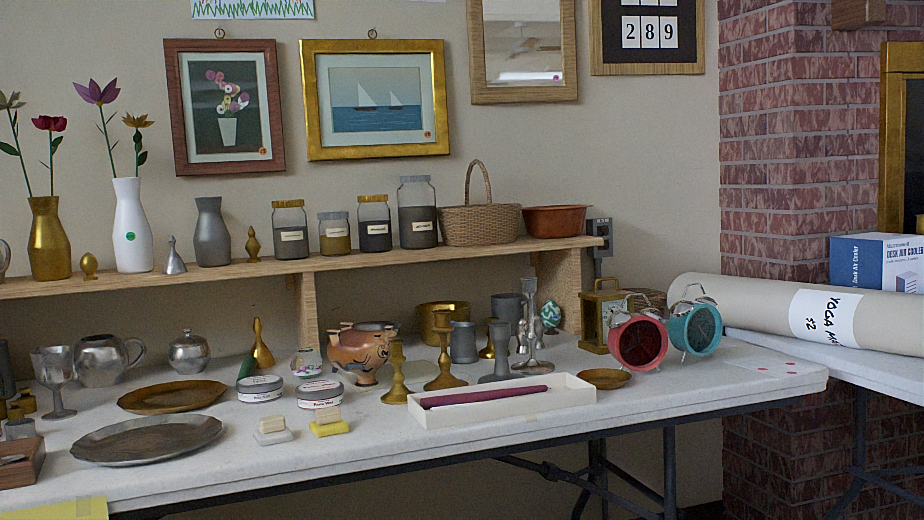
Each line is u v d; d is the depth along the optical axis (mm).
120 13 1731
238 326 1882
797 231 2019
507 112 2046
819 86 1995
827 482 2137
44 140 1709
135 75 1754
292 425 1312
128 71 1748
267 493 1211
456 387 1382
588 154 2133
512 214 1845
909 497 1673
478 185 2041
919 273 1865
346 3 1886
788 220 2023
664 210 2228
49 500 1066
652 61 2146
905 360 1513
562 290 1927
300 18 1855
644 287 2233
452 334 1675
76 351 1605
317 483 1234
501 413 1290
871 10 1884
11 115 1684
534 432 1297
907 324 1470
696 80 2218
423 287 2021
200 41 1768
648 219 2214
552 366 1574
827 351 1612
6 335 1724
